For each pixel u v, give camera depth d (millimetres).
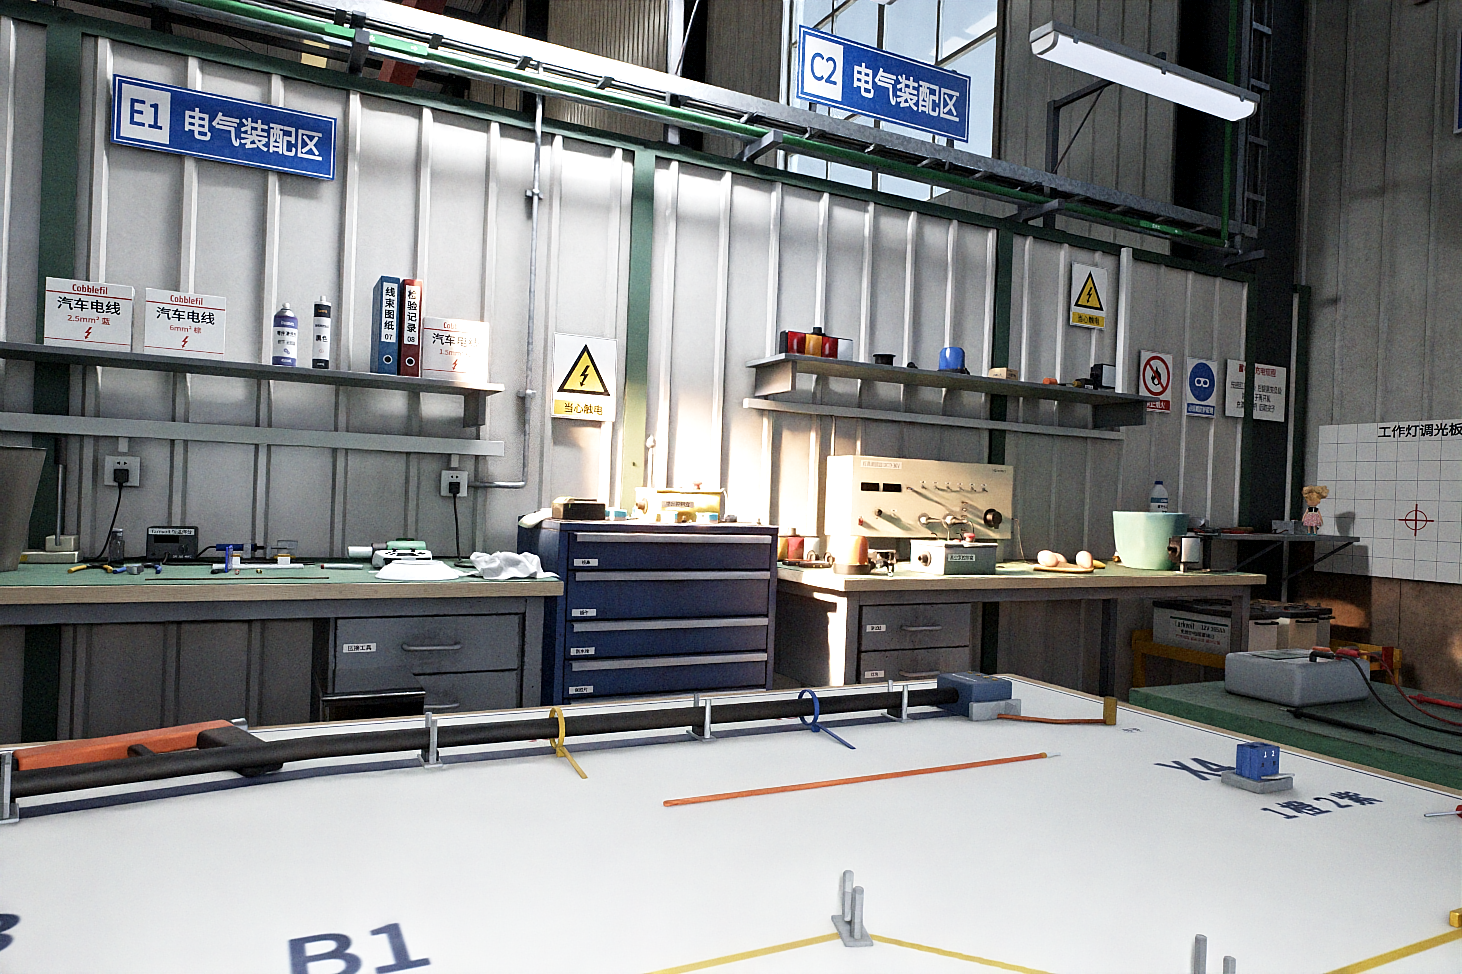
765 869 607
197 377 2851
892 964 489
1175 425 4860
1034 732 1002
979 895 579
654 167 3494
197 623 2863
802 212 3813
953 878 604
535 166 3267
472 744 828
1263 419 5157
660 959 485
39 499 2661
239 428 2852
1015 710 1071
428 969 466
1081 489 4561
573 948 493
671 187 3532
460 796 727
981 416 4261
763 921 533
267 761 744
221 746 784
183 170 2814
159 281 2801
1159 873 625
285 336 2771
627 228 3471
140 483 2789
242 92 2891
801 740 933
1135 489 4733
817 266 3849
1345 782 857
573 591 2843
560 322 3362
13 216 2638
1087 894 587
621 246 3462
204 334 2733
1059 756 909
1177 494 4878
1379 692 1398
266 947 482
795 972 477
